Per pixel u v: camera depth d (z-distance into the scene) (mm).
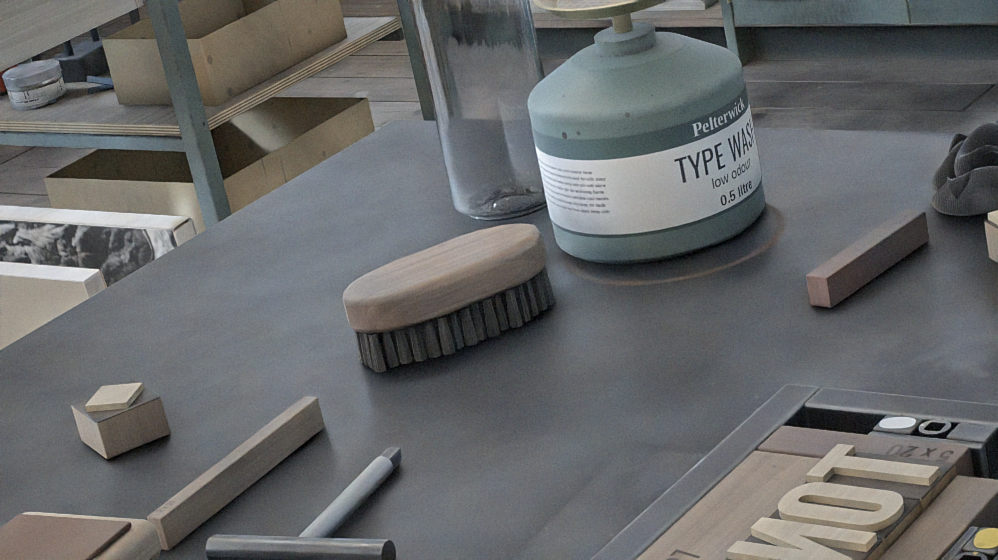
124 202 3462
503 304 1158
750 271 1166
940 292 1094
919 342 1047
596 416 1044
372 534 980
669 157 1183
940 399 953
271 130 3739
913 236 1143
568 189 1209
